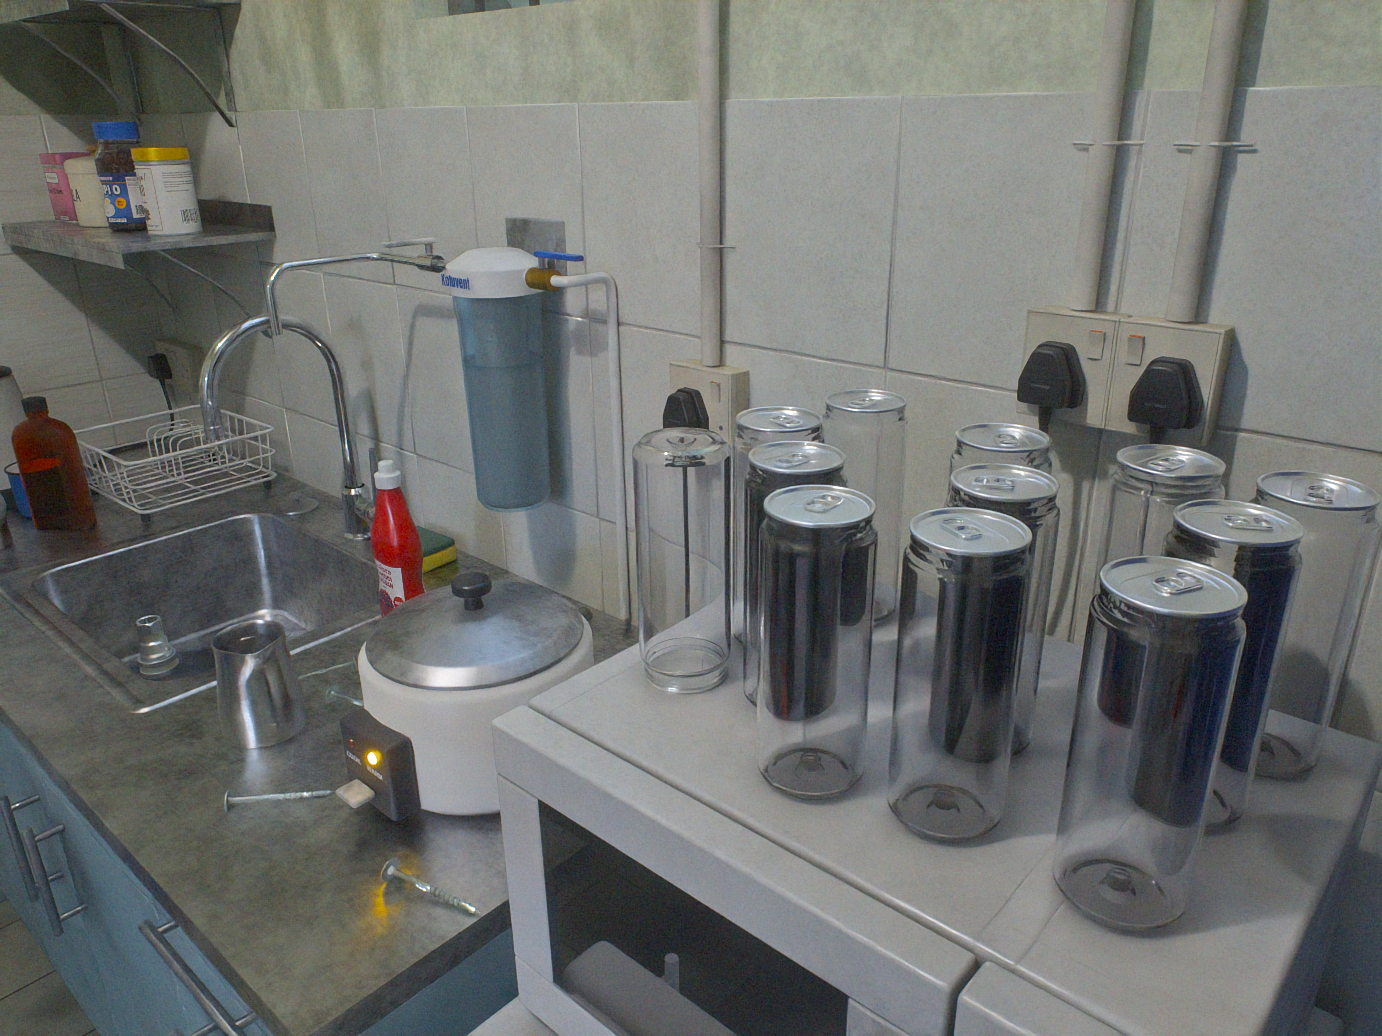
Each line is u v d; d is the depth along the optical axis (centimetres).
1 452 168.5
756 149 96.0
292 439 179.4
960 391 88.9
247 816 94.5
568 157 113.1
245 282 174.3
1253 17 67.2
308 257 157.6
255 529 167.2
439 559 145.4
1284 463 73.1
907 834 56.5
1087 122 75.6
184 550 160.1
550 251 117.1
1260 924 50.0
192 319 193.4
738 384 103.5
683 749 64.3
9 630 129.6
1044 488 57.9
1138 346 74.2
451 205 129.8
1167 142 72.3
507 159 120.1
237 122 160.6
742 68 95.1
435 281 136.8
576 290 118.5
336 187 146.6
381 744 89.2
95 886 126.4
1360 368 68.3
